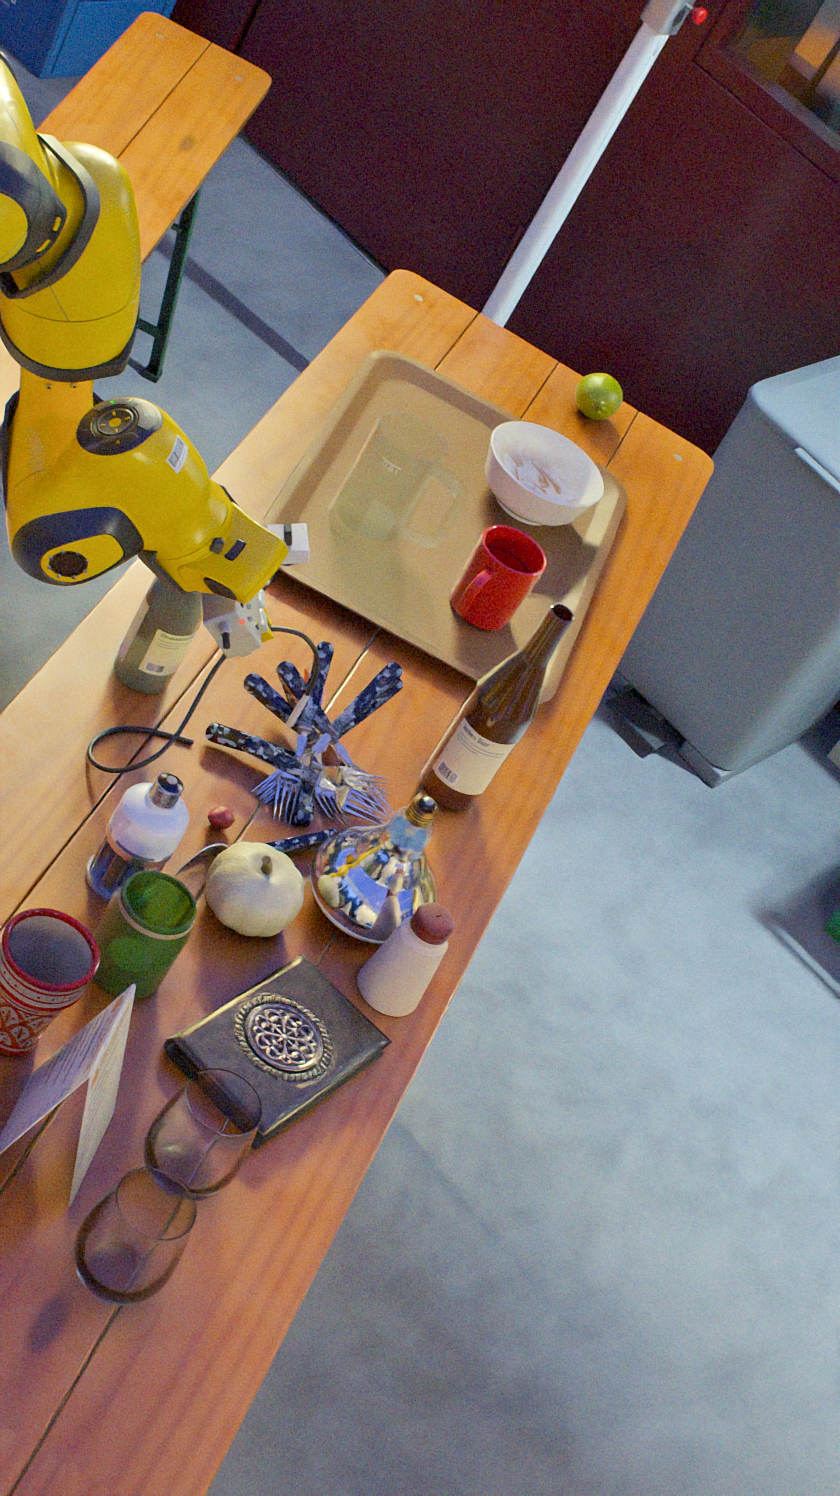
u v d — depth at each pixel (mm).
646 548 2839
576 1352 2927
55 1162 1828
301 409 2722
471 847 2310
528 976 3374
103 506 1915
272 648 2391
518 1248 3006
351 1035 2033
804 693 3804
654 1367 2965
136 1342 1746
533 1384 2863
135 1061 1935
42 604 3477
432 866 2265
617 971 3466
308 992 2047
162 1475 1676
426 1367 2811
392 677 2251
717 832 3811
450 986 2160
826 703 4005
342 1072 1999
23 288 1733
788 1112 3413
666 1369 2971
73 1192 1799
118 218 1708
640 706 3907
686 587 3791
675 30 3611
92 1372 1711
